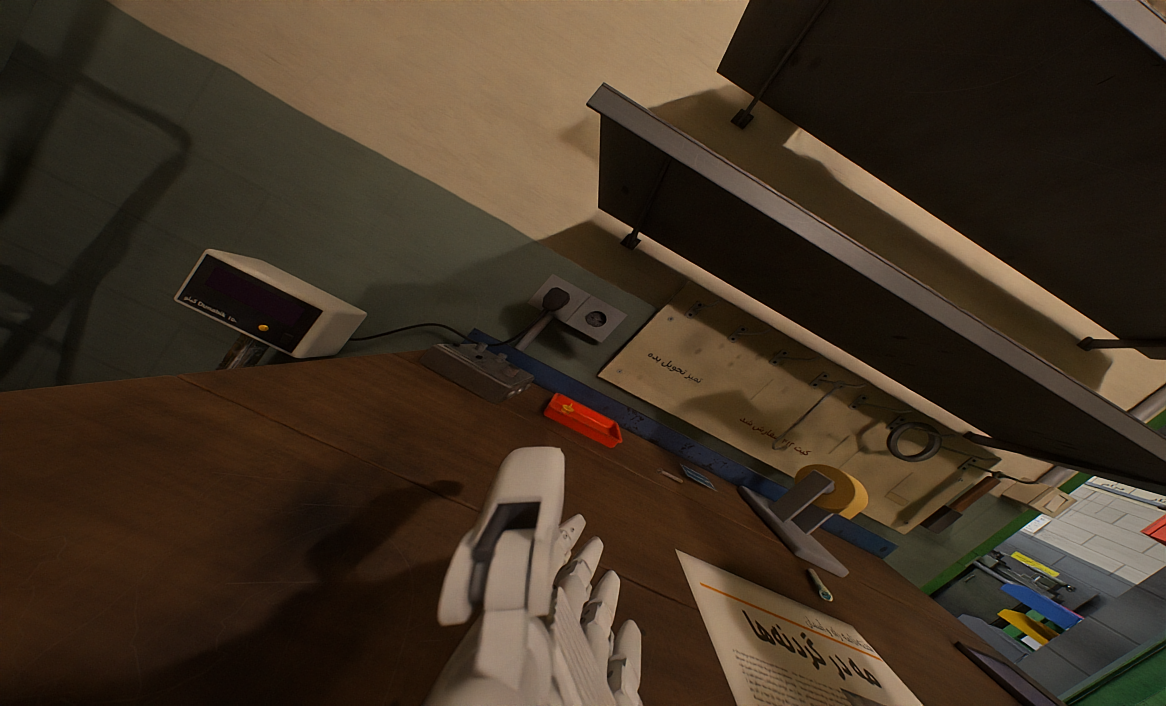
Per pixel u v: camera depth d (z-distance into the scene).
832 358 0.498
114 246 0.457
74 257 0.460
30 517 0.084
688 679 0.138
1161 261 0.336
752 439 0.493
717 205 0.274
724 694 0.140
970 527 0.564
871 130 0.360
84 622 0.073
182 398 0.143
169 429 0.126
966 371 0.330
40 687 0.063
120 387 0.133
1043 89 0.261
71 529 0.086
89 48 0.407
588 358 0.496
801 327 0.488
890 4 0.259
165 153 0.433
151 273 0.465
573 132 0.431
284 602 0.094
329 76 0.415
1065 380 0.254
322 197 0.445
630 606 0.161
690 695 0.132
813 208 0.452
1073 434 0.342
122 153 0.432
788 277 0.332
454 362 0.324
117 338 0.485
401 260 0.464
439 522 0.150
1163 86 0.229
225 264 0.355
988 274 0.473
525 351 0.493
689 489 0.387
